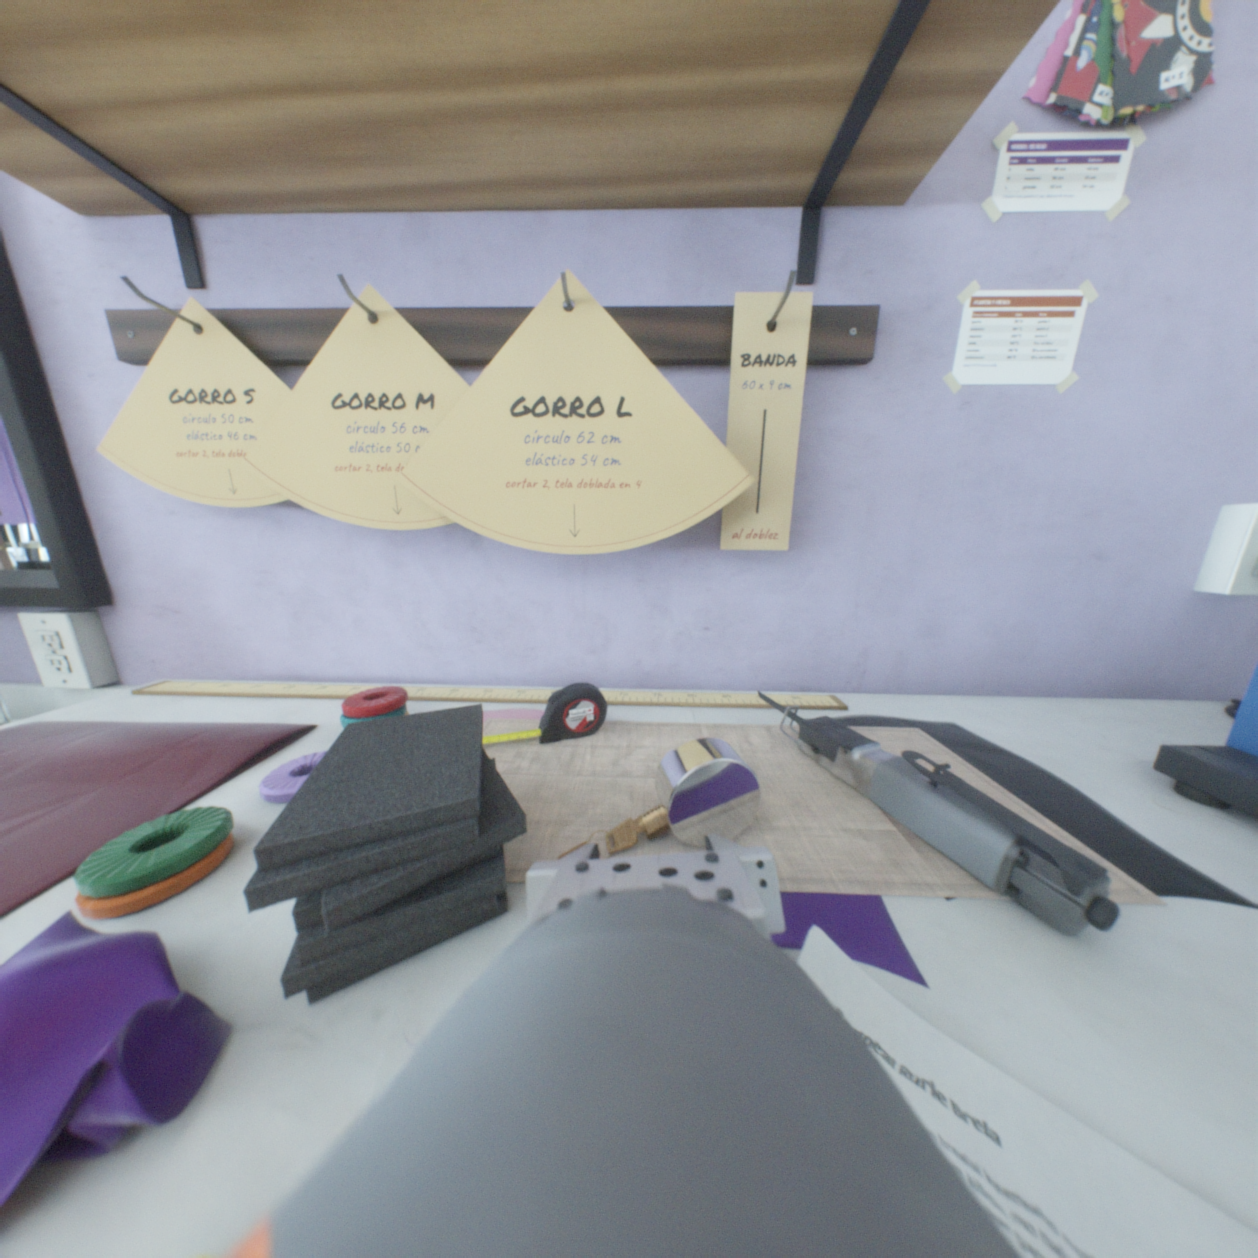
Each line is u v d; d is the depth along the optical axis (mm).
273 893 159
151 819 285
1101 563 508
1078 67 389
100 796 307
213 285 465
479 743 244
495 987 60
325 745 391
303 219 447
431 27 280
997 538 505
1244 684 539
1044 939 208
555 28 280
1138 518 494
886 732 427
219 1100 146
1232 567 478
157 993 167
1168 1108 146
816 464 491
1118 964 196
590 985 52
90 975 160
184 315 441
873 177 393
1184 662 535
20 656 586
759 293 420
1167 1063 159
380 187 410
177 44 292
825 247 438
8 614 571
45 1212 121
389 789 199
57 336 483
